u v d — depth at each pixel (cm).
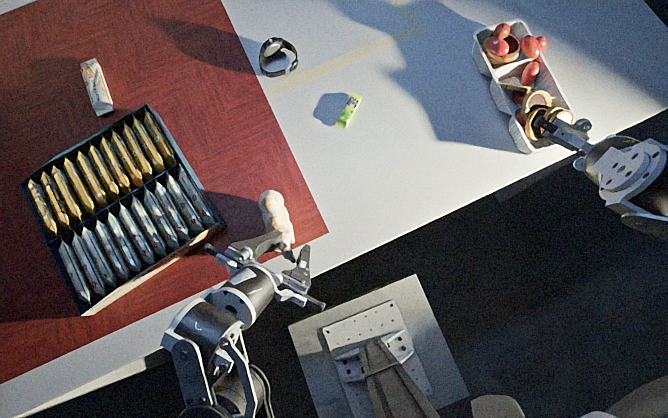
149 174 57.0
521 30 62.2
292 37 67.1
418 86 63.4
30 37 68.8
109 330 53.7
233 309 38.0
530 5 67.4
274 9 69.0
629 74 62.7
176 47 67.1
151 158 57.4
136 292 55.1
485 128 60.8
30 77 66.3
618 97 61.6
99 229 54.0
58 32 68.9
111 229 54.2
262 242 47.0
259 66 65.6
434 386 81.1
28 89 65.6
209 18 68.7
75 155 59.7
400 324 84.0
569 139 37.6
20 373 52.4
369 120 61.9
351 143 60.8
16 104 64.8
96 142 60.1
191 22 68.6
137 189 56.2
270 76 63.6
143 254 53.0
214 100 63.8
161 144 57.7
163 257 52.5
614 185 28.4
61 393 51.6
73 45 67.9
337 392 81.4
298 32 67.3
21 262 56.9
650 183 26.2
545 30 65.8
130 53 67.1
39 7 70.7
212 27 68.1
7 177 61.0
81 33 68.6
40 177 59.2
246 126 62.2
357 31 67.0
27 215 59.0
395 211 57.4
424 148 60.2
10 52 68.0
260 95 63.8
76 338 53.5
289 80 64.5
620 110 60.9
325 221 57.3
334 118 62.2
